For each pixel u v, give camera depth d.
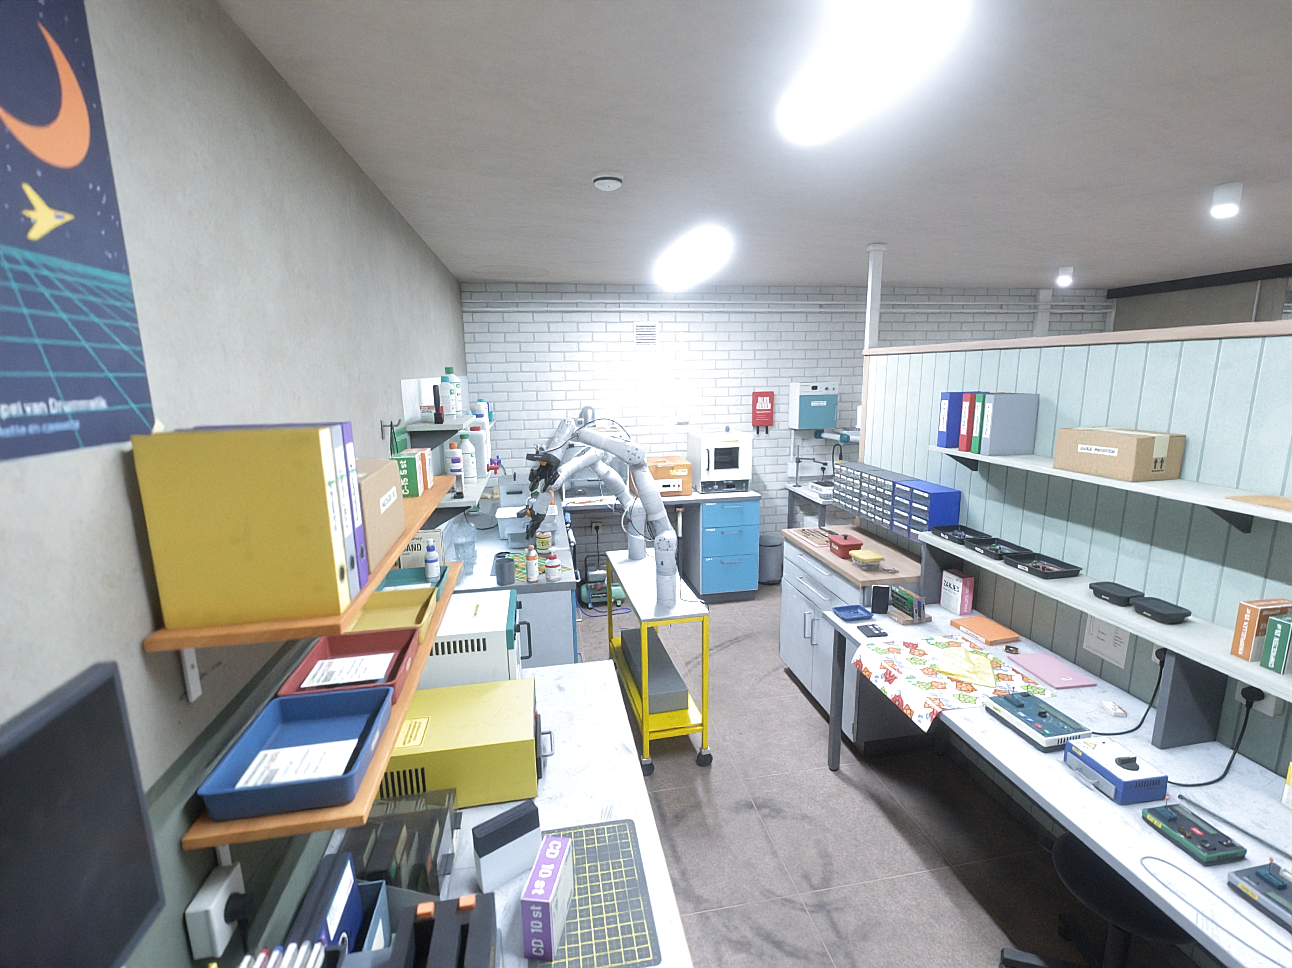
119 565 0.740
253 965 0.756
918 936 1.897
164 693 0.813
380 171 1.945
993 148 1.824
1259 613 1.397
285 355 1.261
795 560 3.281
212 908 0.830
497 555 2.921
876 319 3.301
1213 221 2.825
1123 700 1.854
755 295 4.818
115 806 0.591
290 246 1.316
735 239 3.056
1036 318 5.275
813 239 3.085
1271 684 1.340
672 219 2.628
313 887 0.994
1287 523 1.471
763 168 1.974
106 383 0.732
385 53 1.229
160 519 0.768
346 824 0.863
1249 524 1.538
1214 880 1.207
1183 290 4.823
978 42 1.222
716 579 4.515
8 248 0.604
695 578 4.656
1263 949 1.064
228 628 0.796
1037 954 1.834
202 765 0.892
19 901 0.481
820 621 3.013
